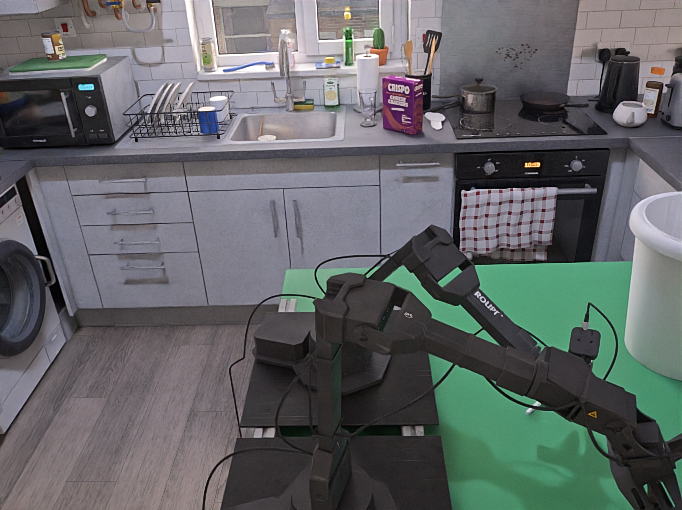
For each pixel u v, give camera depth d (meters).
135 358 2.779
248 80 2.897
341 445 0.885
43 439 2.365
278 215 2.610
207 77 2.877
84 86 2.420
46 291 2.716
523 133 2.439
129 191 2.572
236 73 2.866
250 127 2.866
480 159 2.418
